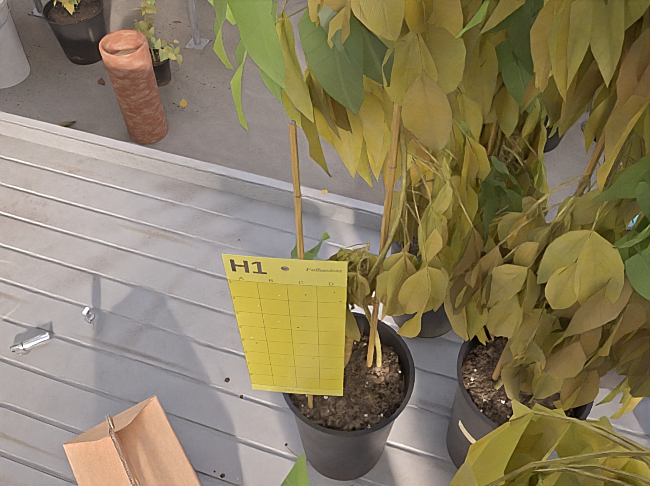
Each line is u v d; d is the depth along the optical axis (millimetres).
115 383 968
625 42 433
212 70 2663
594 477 172
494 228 603
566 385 588
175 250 1127
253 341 605
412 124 369
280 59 314
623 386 573
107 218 1172
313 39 345
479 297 532
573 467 181
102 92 2570
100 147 1235
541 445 216
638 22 422
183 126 2446
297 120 467
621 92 377
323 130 482
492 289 520
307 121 448
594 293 460
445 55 347
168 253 1123
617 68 446
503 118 636
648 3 325
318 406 731
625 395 599
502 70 578
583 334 500
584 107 528
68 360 991
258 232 1154
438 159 535
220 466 891
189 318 1040
